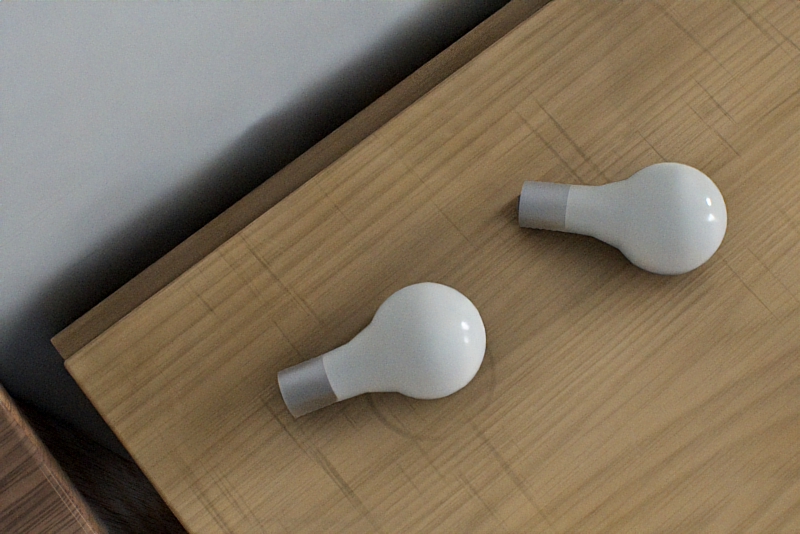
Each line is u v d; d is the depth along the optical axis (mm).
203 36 552
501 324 617
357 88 731
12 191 548
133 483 917
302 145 745
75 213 609
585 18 671
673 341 615
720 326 618
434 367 558
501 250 629
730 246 631
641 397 606
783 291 623
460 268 626
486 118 652
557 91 657
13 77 476
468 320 567
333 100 720
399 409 604
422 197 638
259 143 696
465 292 622
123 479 882
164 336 614
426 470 595
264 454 597
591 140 648
